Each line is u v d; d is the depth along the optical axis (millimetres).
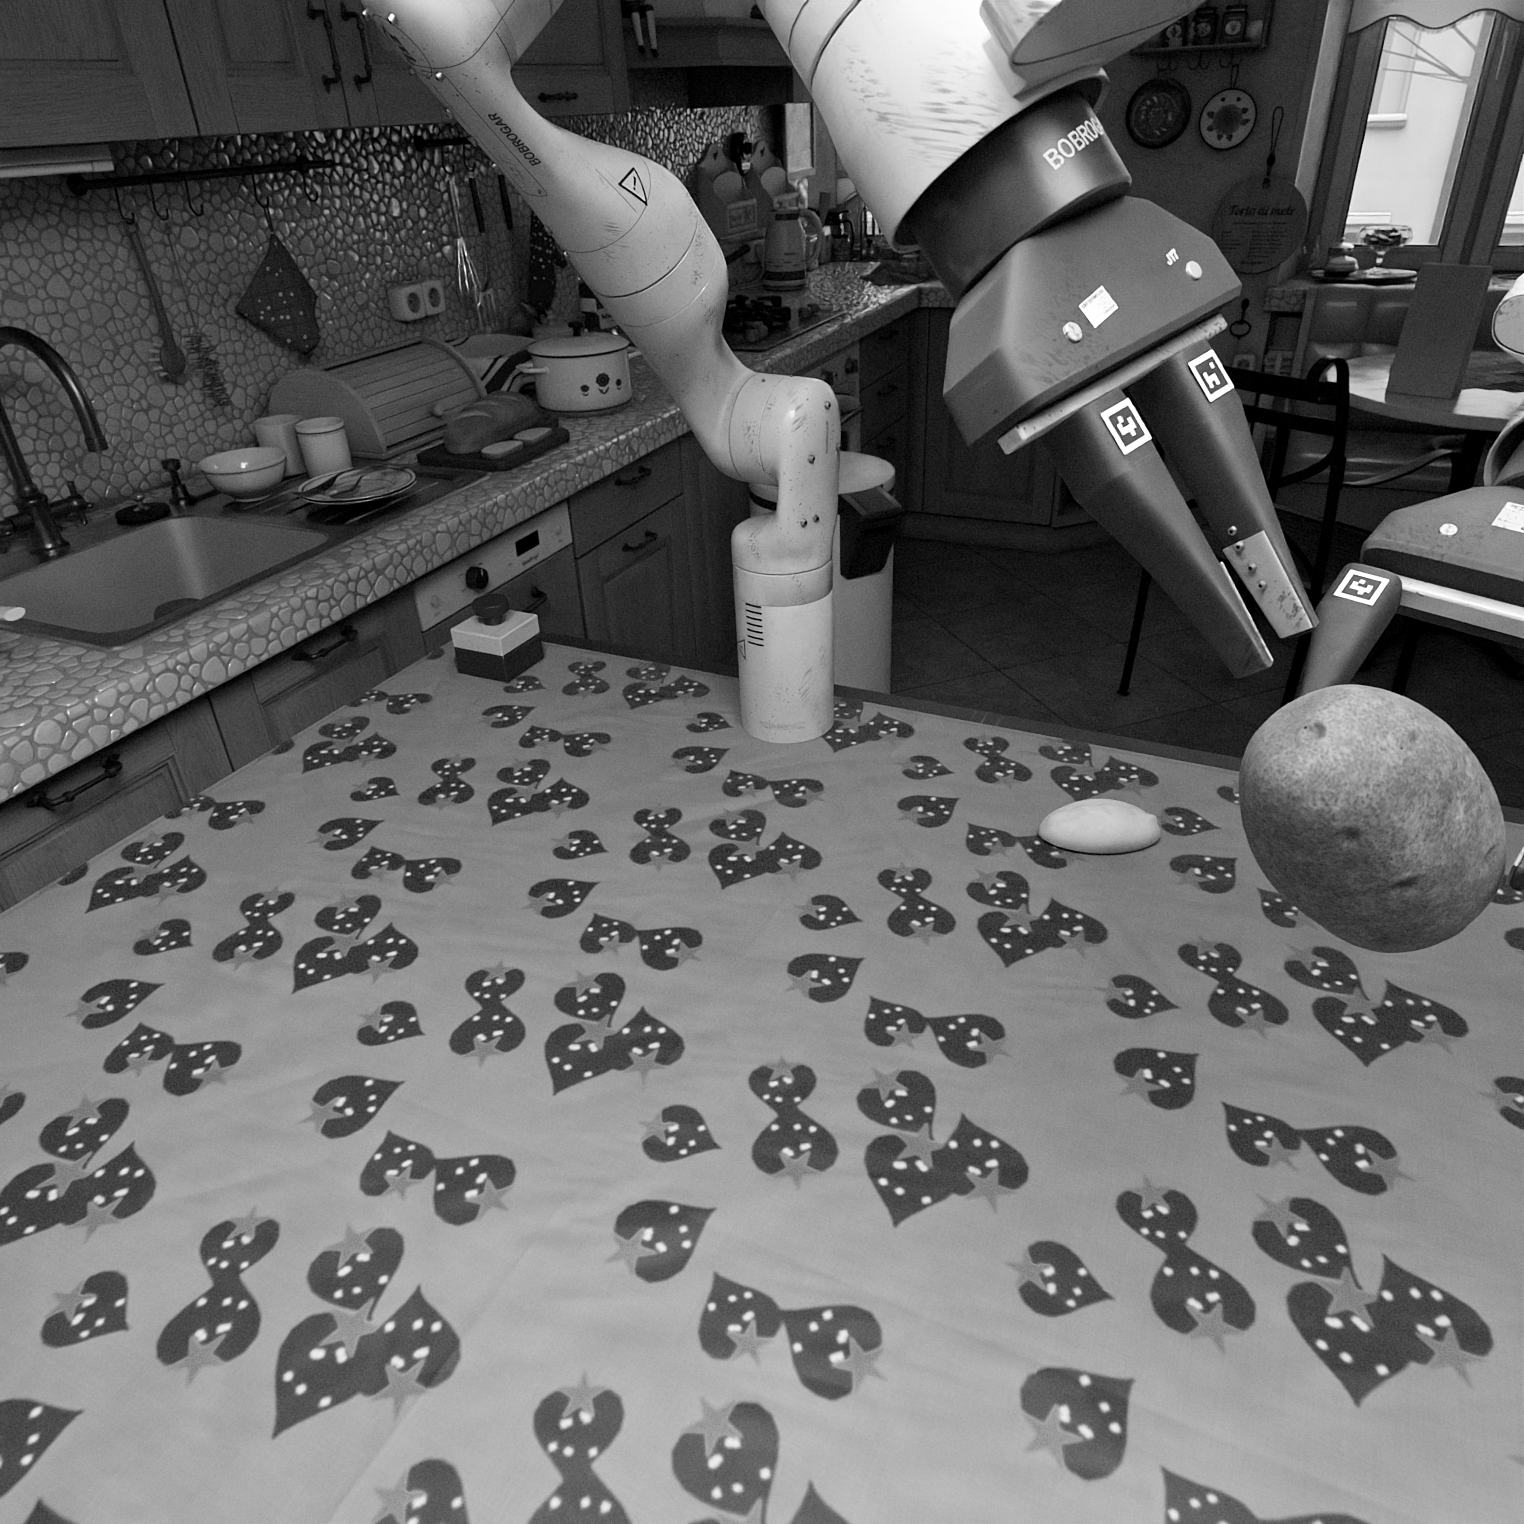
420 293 2376
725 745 1050
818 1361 534
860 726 1071
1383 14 3404
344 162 2180
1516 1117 640
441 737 1088
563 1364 538
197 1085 706
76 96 1378
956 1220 598
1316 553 2657
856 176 331
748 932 812
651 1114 670
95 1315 571
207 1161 653
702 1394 523
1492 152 3522
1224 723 2848
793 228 3548
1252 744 323
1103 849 868
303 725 1580
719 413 912
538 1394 526
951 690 3070
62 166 1440
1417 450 3283
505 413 2029
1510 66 3393
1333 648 387
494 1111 677
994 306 306
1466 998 724
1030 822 919
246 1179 641
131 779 1347
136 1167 652
